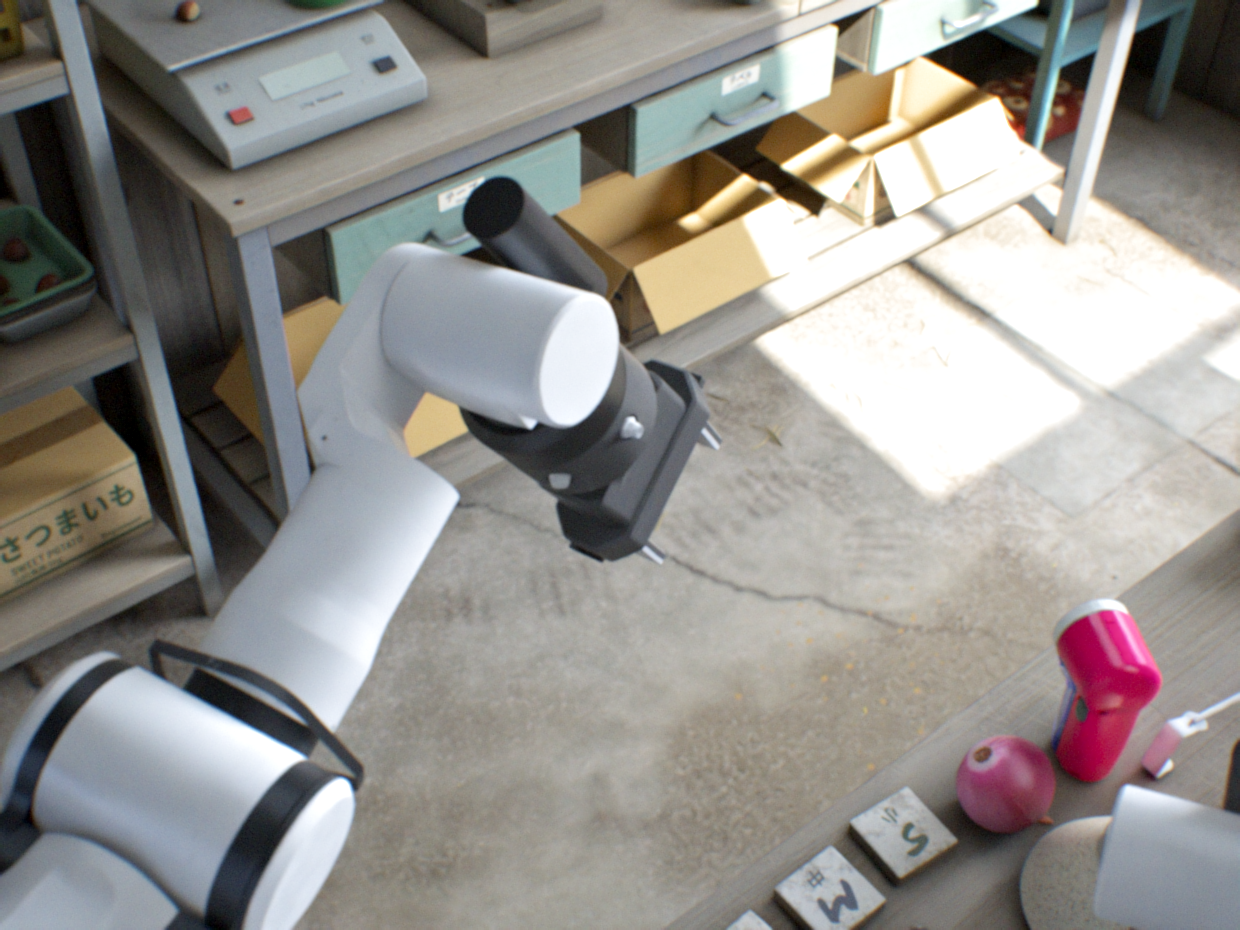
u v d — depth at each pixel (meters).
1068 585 2.448
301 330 2.455
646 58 2.050
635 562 2.471
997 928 1.146
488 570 2.454
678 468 0.905
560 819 2.119
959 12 2.447
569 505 0.891
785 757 2.199
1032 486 2.612
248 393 2.353
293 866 0.619
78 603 2.208
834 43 2.290
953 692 2.289
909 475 2.628
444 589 2.424
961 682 2.303
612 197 2.751
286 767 0.636
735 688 2.289
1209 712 1.240
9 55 1.721
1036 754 1.179
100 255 2.321
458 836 2.097
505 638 2.352
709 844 2.093
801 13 2.195
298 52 1.885
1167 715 1.293
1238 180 3.312
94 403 2.477
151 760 0.624
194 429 2.687
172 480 2.174
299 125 1.844
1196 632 1.360
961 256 3.095
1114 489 2.610
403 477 0.701
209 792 0.619
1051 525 2.546
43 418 2.271
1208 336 2.917
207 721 0.645
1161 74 3.413
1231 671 1.328
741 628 2.374
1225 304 2.991
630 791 2.154
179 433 2.133
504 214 0.732
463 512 2.548
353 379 0.743
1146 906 0.717
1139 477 2.633
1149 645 1.348
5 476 2.181
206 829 0.613
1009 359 2.859
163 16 1.902
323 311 2.462
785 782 2.168
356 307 0.746
